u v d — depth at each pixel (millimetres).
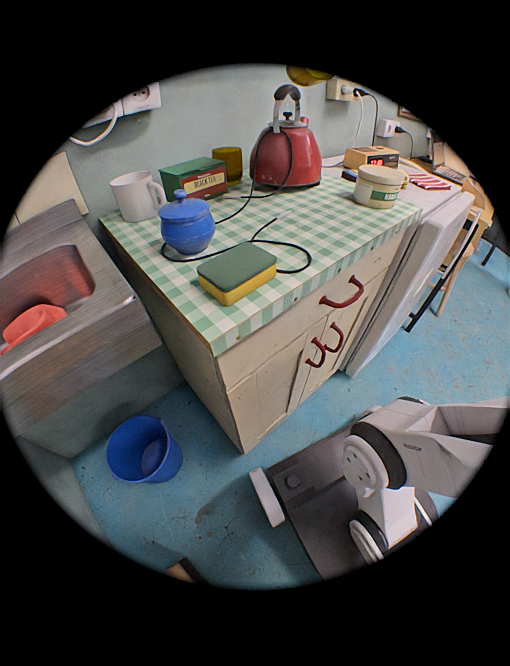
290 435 988
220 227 434
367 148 734
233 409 483
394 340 1302
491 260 1871
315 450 775
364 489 433
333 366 1012
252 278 295
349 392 1108
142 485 860
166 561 681
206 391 659
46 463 716
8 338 379
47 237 429
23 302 407
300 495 675
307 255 363
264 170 512
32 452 672
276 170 500
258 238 404
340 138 861
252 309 291
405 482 361
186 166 481
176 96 444
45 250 394
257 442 878
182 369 944
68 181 415
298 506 676
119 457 779
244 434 670
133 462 856
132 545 709
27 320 381
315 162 504
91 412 852
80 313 277
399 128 959
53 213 425
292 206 492
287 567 676
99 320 274
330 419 1027
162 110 449
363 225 434
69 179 414
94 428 913
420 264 595
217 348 274
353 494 696
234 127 583
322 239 398
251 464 916
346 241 394
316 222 441
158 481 799
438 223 508
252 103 565
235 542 737
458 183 1014
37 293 419
